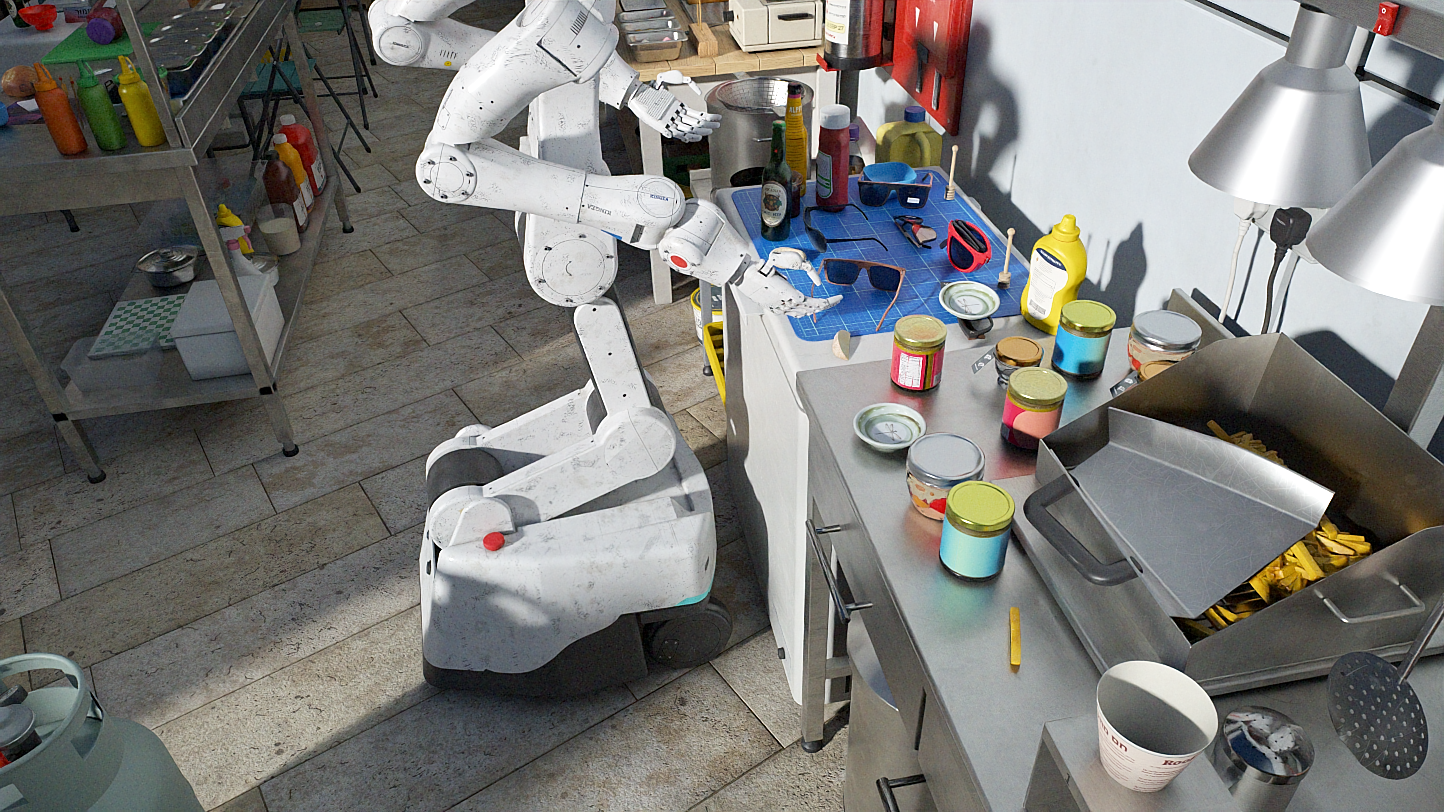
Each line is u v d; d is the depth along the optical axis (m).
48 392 2.519
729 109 2.356
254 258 3.052
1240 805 0.858
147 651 2.219
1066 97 1.862
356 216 4.003
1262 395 1.200
